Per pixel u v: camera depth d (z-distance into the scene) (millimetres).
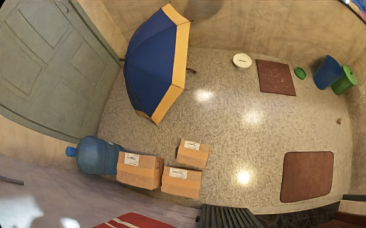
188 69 1131
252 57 1141
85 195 495
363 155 451
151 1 792
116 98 1205
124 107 1153
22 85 327
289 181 747
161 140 1002
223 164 883
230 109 1005
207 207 721
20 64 271
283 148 844
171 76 636
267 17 747
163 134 1016
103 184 788
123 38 1197
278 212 687
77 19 605
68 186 479
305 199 660
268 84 1015
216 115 1006
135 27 1071
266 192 763
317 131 821
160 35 610
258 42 1017
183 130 1004
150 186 734
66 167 708
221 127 971
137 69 702
